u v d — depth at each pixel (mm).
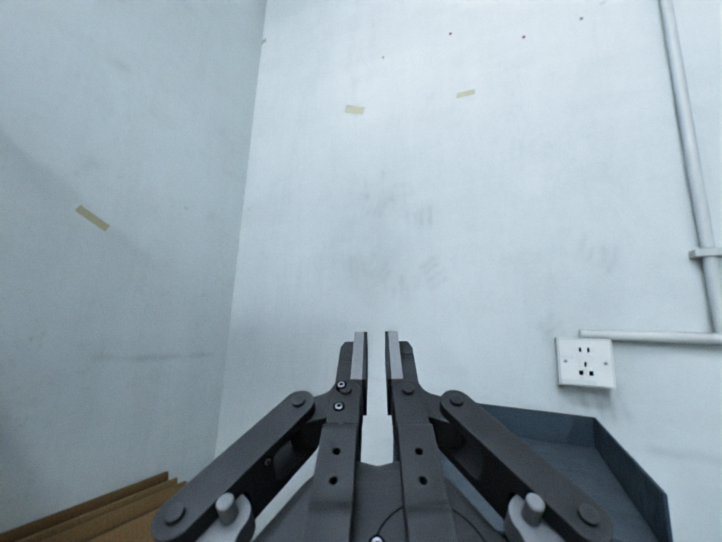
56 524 613
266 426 115
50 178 643
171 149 876
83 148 695
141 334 784
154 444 799
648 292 594
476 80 820
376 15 1004
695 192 576
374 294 830
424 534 78
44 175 635
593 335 598
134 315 772
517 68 780
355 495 94
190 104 935
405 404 123
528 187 718
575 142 694
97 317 703
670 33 637
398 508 91
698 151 585
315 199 971
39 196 627
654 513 306
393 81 929
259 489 108
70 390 655
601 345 580
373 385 785
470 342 709
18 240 597
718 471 515
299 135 1049
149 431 790
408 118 885
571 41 737
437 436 126
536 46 770
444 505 85
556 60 744
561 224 676
